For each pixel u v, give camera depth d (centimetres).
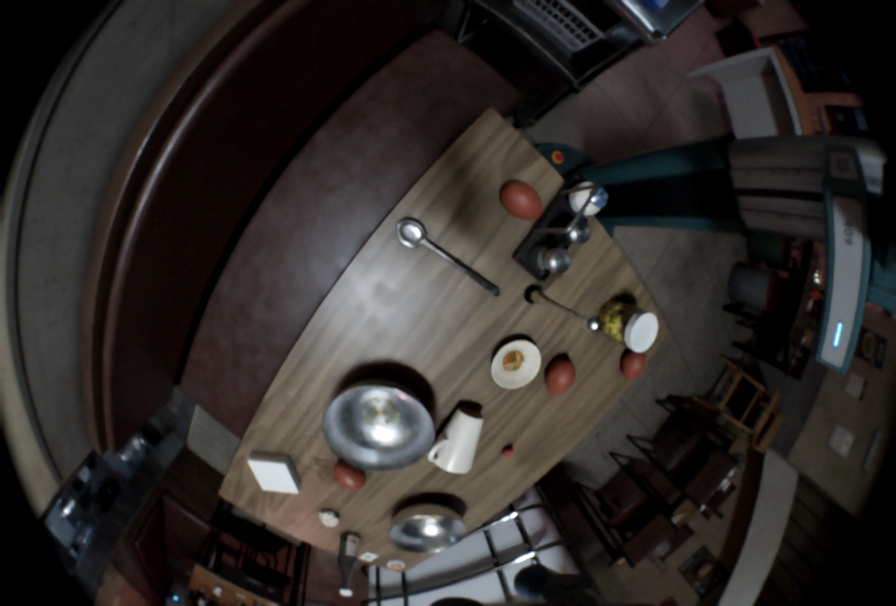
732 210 37.0
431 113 62.4
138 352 35.3
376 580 86.0
